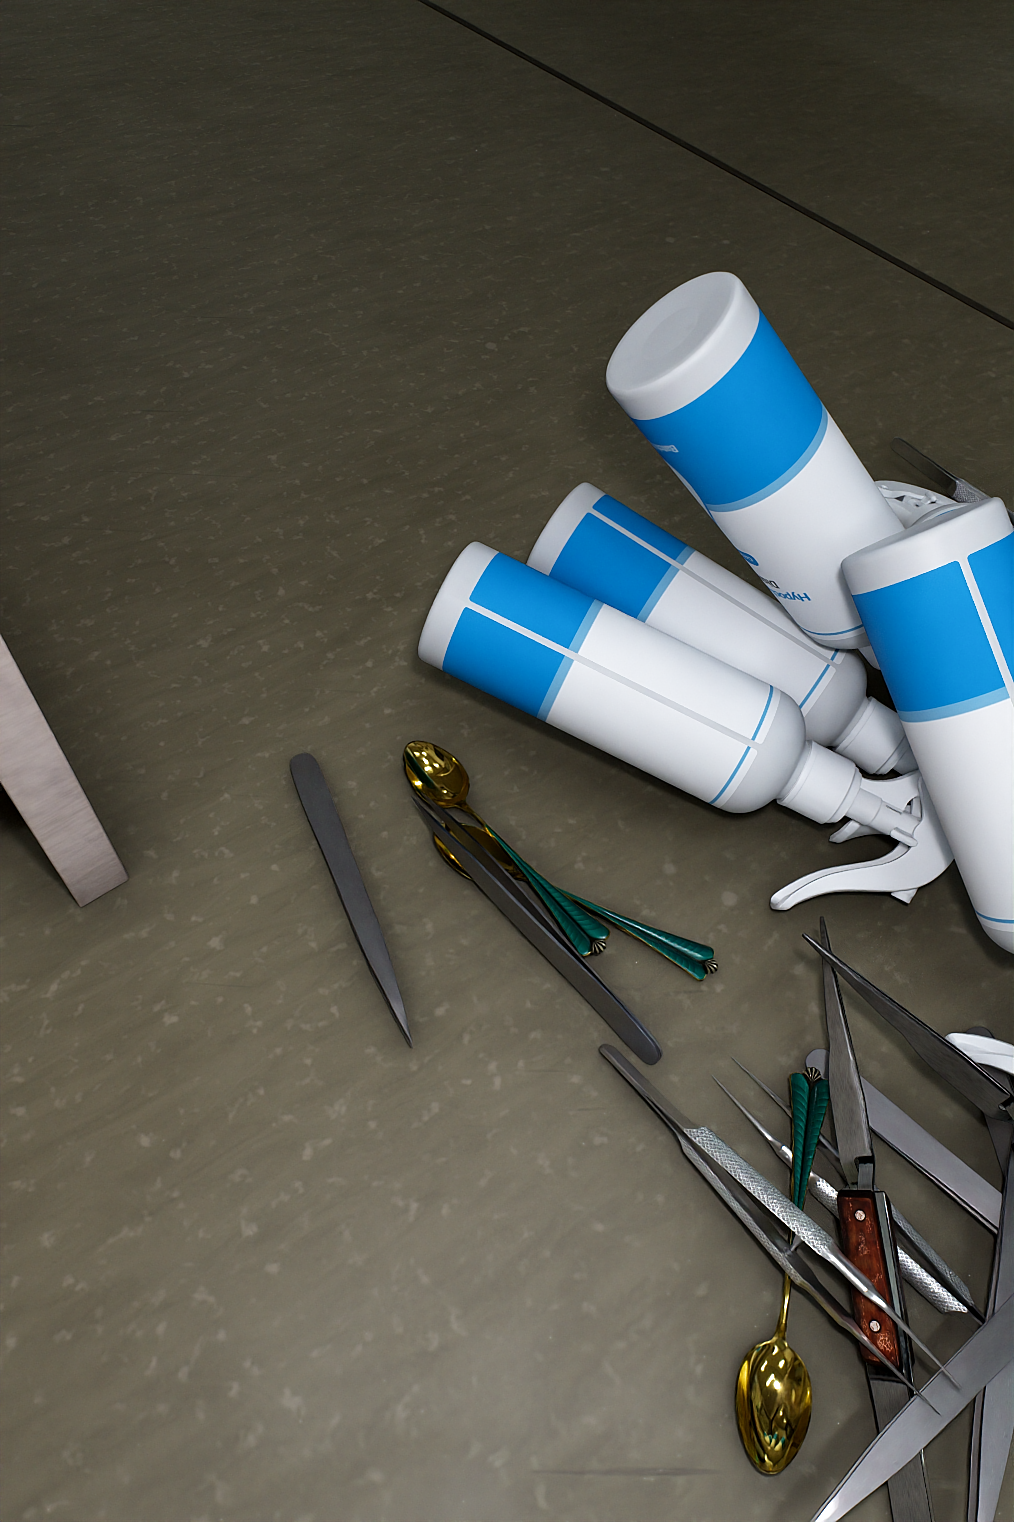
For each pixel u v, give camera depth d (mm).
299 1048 322
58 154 645
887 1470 246
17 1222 291
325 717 398
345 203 623
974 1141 314
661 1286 287
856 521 312
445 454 491
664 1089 319
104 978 333
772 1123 315
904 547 273
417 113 696
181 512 461
